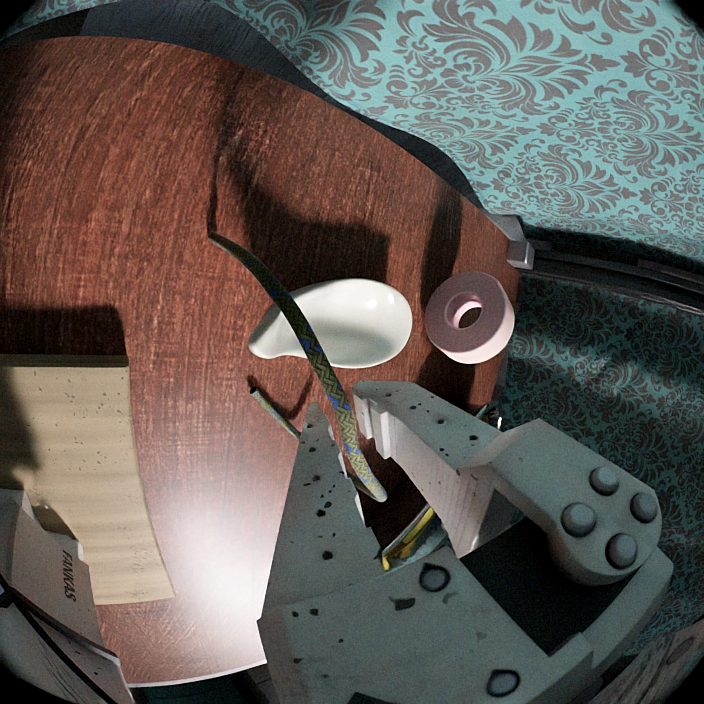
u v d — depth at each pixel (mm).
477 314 303
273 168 135
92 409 94
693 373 183
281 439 183
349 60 106
